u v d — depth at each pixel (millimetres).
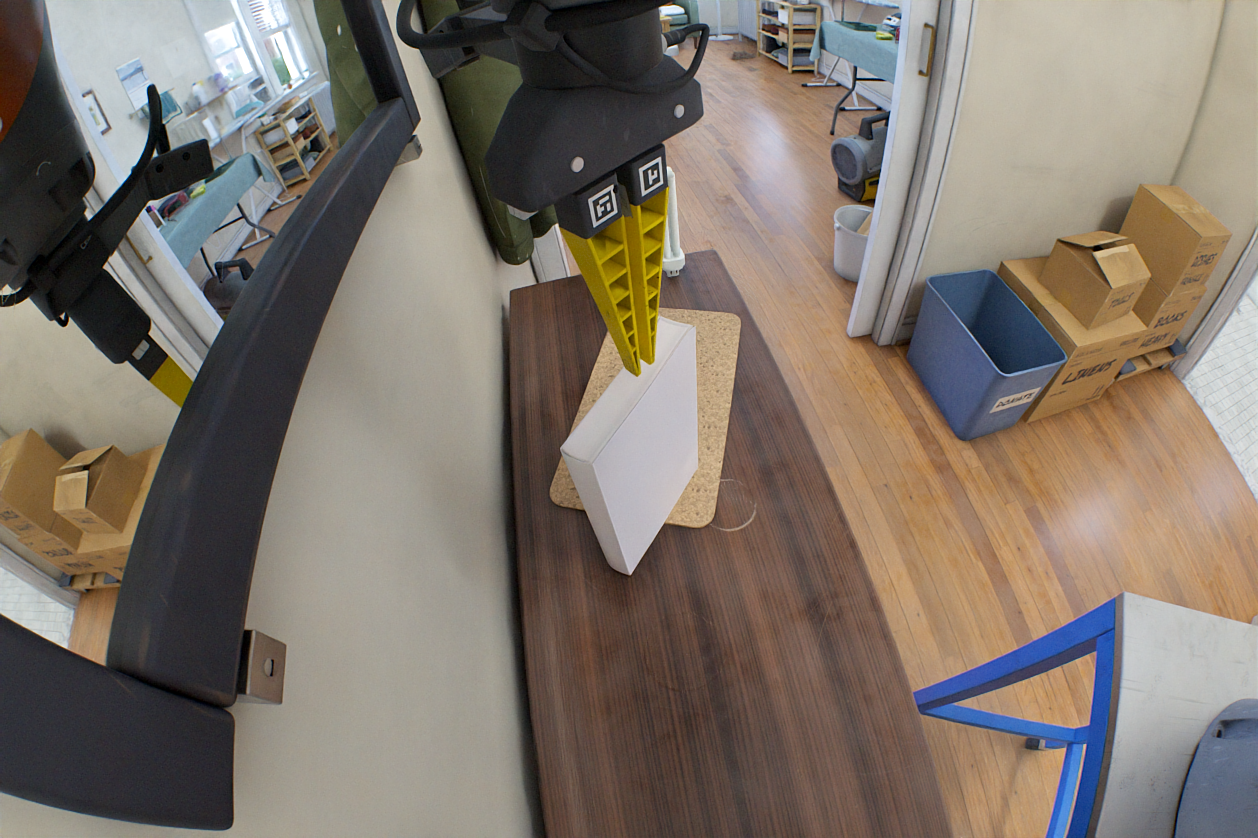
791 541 437
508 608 445
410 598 264
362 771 166
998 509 1189
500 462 542
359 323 271
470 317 532
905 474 1310
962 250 1327
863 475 1331
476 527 413
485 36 128
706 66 4006
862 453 1374
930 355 1407
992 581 1073
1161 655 261
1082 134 977
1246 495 933
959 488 1253
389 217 336
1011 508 1182
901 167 1129
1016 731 690
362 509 237
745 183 2405
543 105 150
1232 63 532
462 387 458
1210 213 879
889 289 1445
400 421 307
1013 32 761
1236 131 663
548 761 346
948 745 860
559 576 446
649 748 345
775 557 430
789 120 2947
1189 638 257
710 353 586
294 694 145
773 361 571
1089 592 975
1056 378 1159
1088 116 924
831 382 1546
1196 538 937
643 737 351
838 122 2893
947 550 1153
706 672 378
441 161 501
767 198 2289
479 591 381
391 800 176
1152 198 945
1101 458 1203
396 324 327
